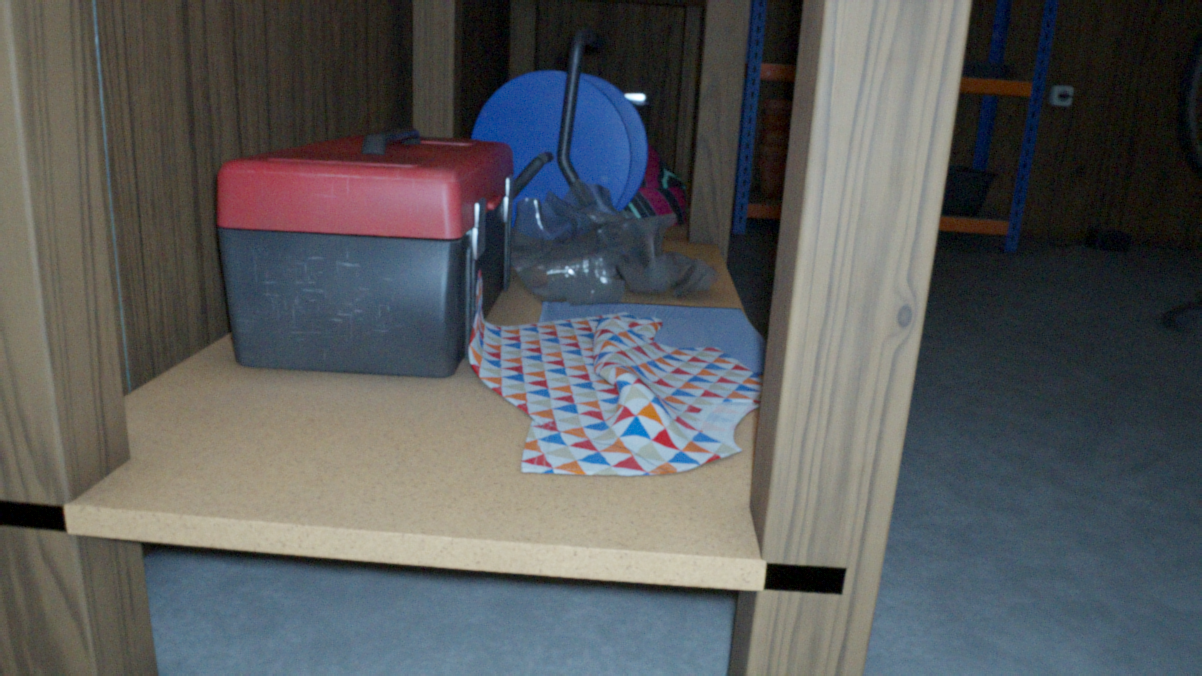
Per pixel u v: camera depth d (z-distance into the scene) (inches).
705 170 58.10
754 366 33.32
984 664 27.73
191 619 27.72
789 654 20.22
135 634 23.26
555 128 48.68
